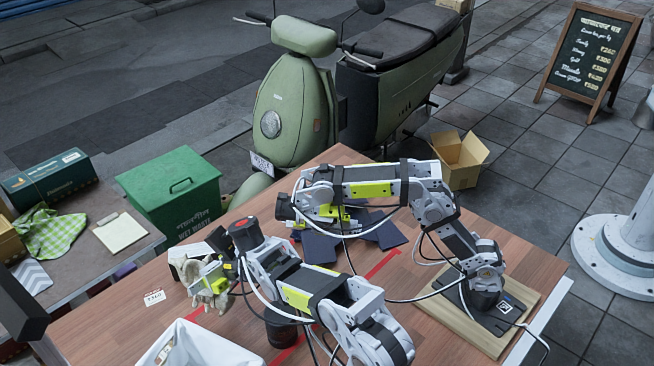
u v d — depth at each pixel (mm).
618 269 2150
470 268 1052
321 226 1013
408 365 658
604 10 2954
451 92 3594
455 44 2631
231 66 4013
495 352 1058
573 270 2213
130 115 3402
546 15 4857
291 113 1942
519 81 3719
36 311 462
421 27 2457
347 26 4690
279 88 1970
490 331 1096
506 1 5214
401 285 1231
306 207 985
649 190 1987
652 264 2061
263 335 1122
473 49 4212
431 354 1075
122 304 1199
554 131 3149
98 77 3903
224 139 3130
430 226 984
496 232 1376
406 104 2465
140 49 4343
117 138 3166
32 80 3885
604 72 3053
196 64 4064
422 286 1227
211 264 961
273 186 1561
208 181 1950
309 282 747
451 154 2807
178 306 1191
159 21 4908
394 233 1373
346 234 1141
